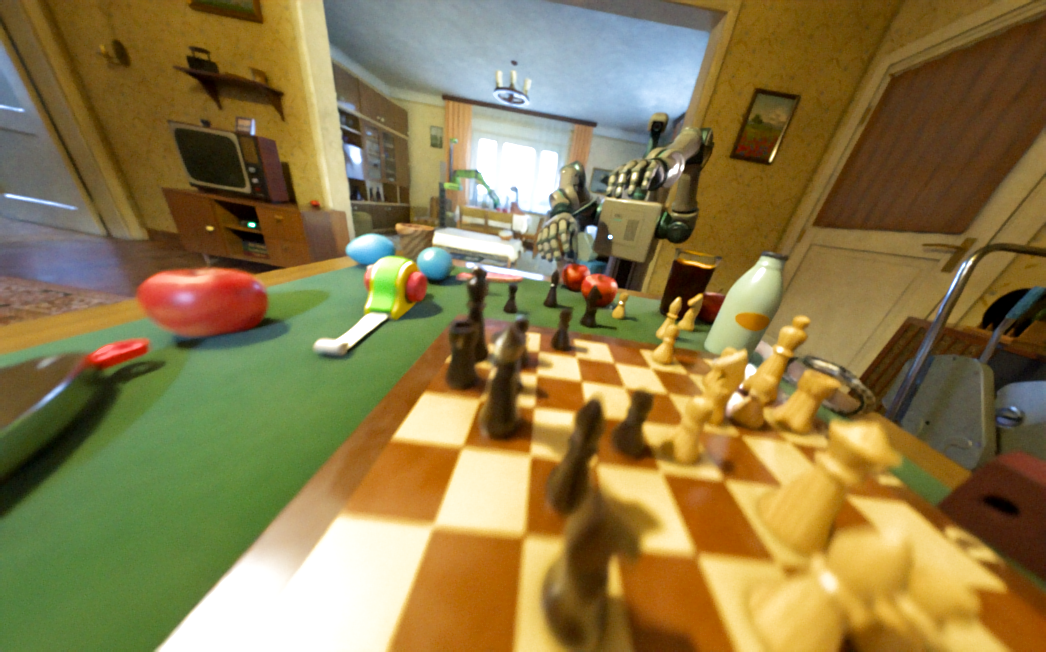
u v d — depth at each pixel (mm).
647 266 1289
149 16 1887
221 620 83
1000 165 1162
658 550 121
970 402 629
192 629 80
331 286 373
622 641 92
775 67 1828
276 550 100
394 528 112
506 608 95
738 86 1879
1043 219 1050
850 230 1741
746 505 149
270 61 1956
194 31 1908
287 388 189
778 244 2285
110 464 128
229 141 1869
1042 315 893
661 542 124
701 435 196
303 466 142
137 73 2027
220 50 1944
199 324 211
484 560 107
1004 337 929
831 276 1817
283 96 2039
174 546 105
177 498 120
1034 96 1112
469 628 89
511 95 3717
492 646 87
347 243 2384
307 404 179
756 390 209
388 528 112
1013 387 714
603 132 5520
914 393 744
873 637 97
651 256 1135
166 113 2125
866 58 1787
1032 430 662
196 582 98
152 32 1922
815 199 2007
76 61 2015
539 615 95
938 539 149
